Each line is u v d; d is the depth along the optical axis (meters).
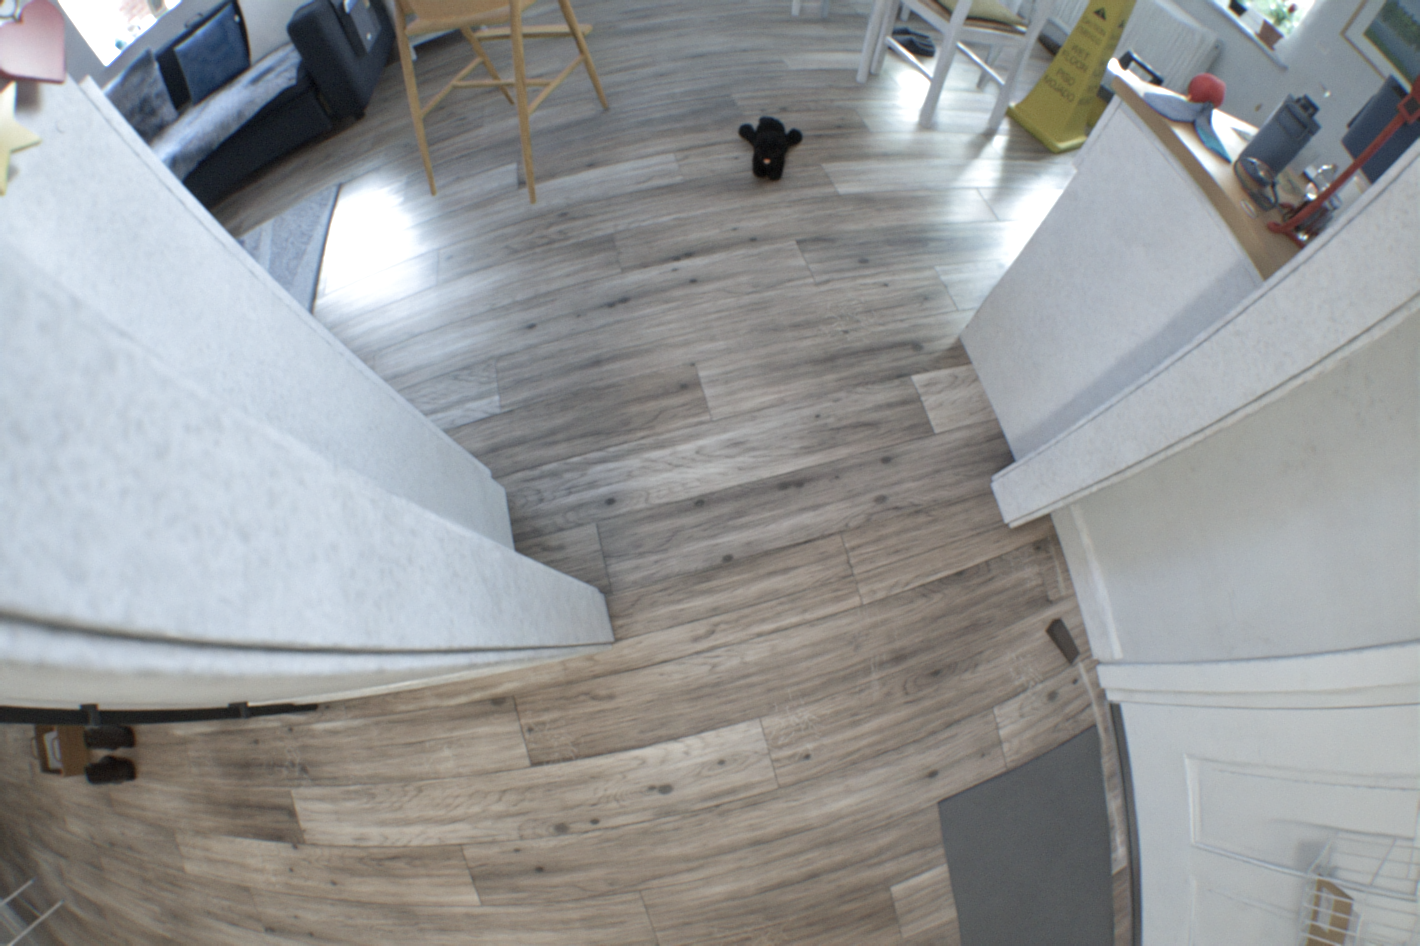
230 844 0.801
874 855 0.869
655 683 0.984
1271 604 0.488
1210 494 0.611
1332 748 0.323
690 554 1.060
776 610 1.026
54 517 0.069
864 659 0.994
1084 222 0.686
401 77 1.701
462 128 1.509
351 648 0.229
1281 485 0.458
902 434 1.136
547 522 1.079
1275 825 0.406
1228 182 0.395
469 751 0.935
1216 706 0.605
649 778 0.927
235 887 0.758
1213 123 0.457
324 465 0.250
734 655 1.000
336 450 0.488
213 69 1.154
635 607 1.029
